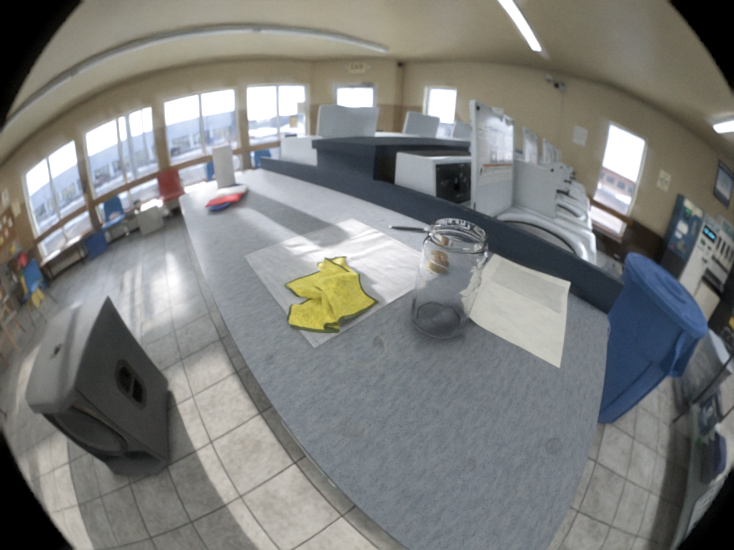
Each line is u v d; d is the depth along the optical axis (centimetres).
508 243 56.2
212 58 235.4
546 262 50.2
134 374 73.6
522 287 48.3
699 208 107.9
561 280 48.4
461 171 79.1
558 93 240.0
